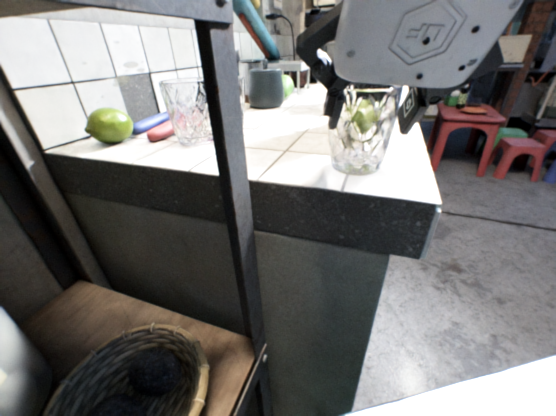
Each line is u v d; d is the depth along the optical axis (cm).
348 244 30.4
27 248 43.1
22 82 38.3
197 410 27.5
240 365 36.2
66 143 45.2
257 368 36.6
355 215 28.2
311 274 34.8
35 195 41.3
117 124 42.2
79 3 9.6
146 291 53.5
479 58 17.6
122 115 43.1
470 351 94.3
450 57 17.5
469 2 14.5
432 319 105.9
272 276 37.7
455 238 148.9
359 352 39.5
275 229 33.1
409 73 18.7
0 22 35.2
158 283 50.1
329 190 27.9
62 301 46.6
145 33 55.9
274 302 40.5
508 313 106.8
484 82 375.1
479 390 19.9
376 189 27.5
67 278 49.1
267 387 44.6
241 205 25.2
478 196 188.0
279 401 57.6
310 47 19.9
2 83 37.4
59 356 38.1
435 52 17.2
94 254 54.1
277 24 120.2
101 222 46.5
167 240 42.2
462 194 191.3
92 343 39.6
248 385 34.2
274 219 32.4
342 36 17.2
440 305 111.4
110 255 51.3
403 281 123.5
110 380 33.8
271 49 92.1
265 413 46.1
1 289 40.7
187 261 43.1
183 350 35.1
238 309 44.9
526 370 21.0
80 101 46.2
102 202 43.3
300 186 28.9
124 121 43.1
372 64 18.4
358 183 28.8
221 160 25.4
